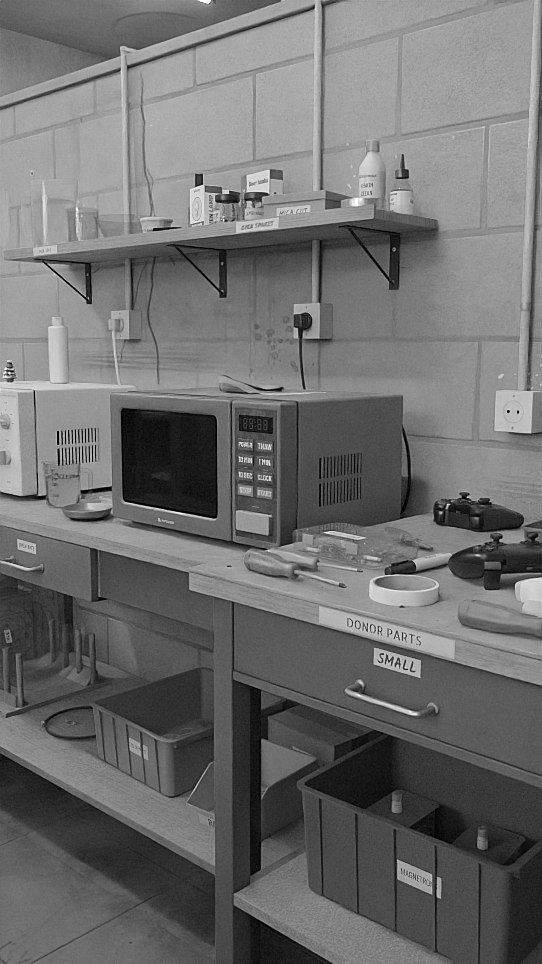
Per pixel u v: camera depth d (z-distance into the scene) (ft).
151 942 5.780
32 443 6.977
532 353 5.572
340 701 3.990
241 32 6.905
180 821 5.886
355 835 4.346
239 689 4.493
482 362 5.809
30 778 7.958
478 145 5.674
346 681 3.955
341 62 6.312
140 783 6.394
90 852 6.801
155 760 6.190
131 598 5.675
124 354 8.268
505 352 5.694
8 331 9.532
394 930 4.286
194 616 5.285
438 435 6.088
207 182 7.316
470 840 4.455
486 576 4.024
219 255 7.283
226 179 7.171
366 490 5.636
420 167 5.972
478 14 5.586
